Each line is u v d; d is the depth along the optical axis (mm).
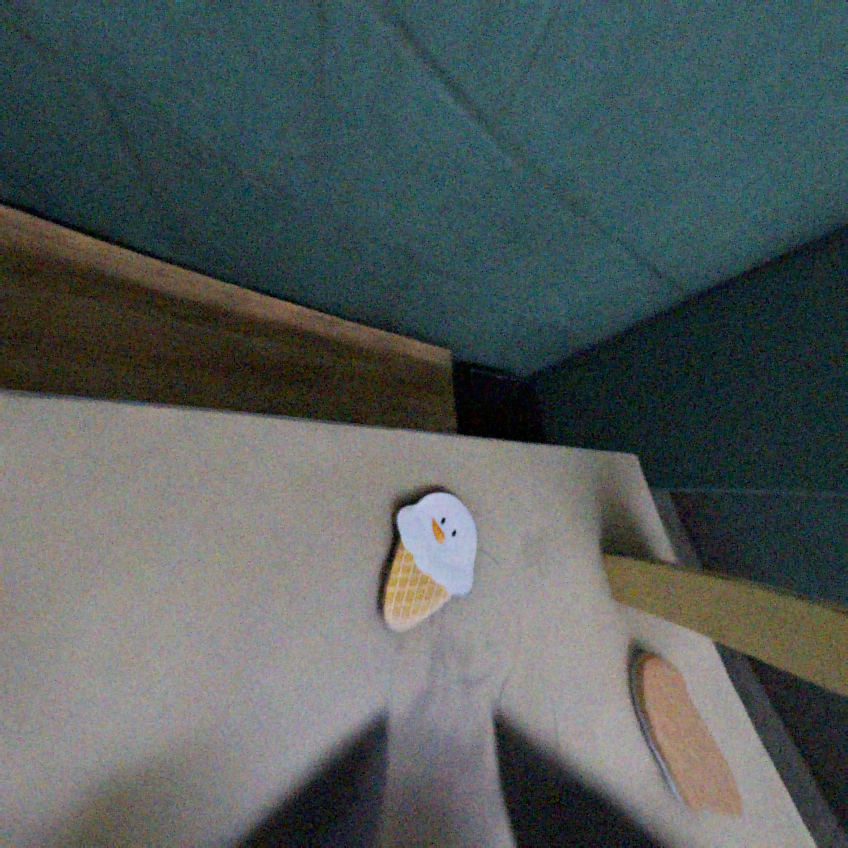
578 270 541
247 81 307
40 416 133
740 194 439
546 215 434
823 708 1603
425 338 751
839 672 197
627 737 243
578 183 396
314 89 308
